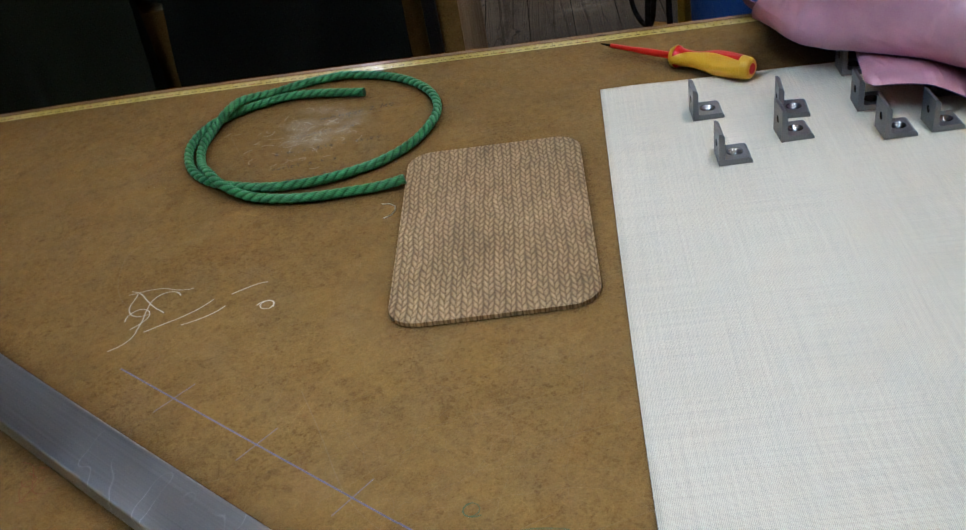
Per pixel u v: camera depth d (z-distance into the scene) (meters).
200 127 1.069
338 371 0.706
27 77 1.730
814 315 0.693
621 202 0.845
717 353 0.672
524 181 0.886
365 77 1.118
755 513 0.558
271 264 0.831
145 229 0.903
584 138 0.948
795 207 0.807
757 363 0.659
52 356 0.761
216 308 0.787
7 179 1.025
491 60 1.125
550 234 0.811
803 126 0.900
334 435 0.652
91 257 0.874
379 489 0.608
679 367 0.665
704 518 0.559
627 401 0.646
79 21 1.678
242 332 0.757
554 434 0.629
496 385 0.674
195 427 0.675
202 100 1.128
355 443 0.644
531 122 0.989
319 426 0.661
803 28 0.967
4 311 0.821
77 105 1.163
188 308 0.792
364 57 1.757
